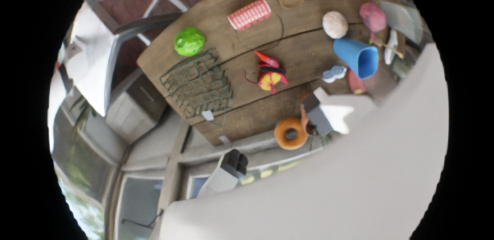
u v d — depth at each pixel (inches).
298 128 13.64
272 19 7.73
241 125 15.71
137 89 27.43
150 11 20.35
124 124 31.09
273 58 9.30
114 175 30.29
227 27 8.14
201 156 18.92
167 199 15.57
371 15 4.21
